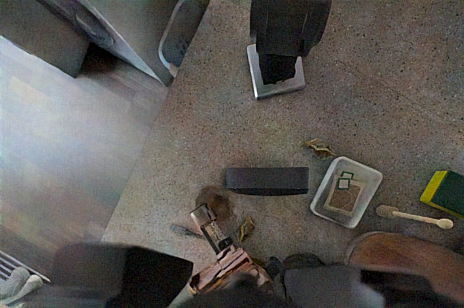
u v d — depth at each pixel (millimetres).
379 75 286
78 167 1323
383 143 297
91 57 1221
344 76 291
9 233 1440
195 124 320
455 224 302
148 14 841
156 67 1038
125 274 67
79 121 1281
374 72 286
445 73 278
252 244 337
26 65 1267
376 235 280
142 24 840
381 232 291
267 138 312
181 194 337
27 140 1333
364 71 287
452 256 195
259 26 169
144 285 79
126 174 1297
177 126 323
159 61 1036
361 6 277
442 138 289
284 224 327
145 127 1245
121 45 925
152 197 343
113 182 1313
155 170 336
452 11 268
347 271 74
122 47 947
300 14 161
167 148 329
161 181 338
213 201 333
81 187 1339
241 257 132
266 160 317
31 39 970
